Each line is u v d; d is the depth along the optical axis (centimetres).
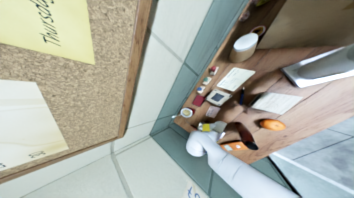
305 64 26.5
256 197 11.4
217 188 34.3
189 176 35.7
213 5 23.7
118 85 17.9
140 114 32.3
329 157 68.7
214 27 30.3
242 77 38.7
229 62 41.3
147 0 12.3
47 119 13.3
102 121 20.8
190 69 37.6
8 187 16.6
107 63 14.1
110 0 10.3
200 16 22.9
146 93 27.2
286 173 84.9
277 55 31.5
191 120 59.9
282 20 21.6
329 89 25.8
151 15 15.2
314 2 16.9
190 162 42.5
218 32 34.3
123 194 24.8
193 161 43.6
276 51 31.5
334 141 66.5
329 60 19.6
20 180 17.3
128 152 37.9
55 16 8.6
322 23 19.9
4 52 8.0
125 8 11.6
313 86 27.4
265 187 11.7
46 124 13.6
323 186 72.1
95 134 21.9
